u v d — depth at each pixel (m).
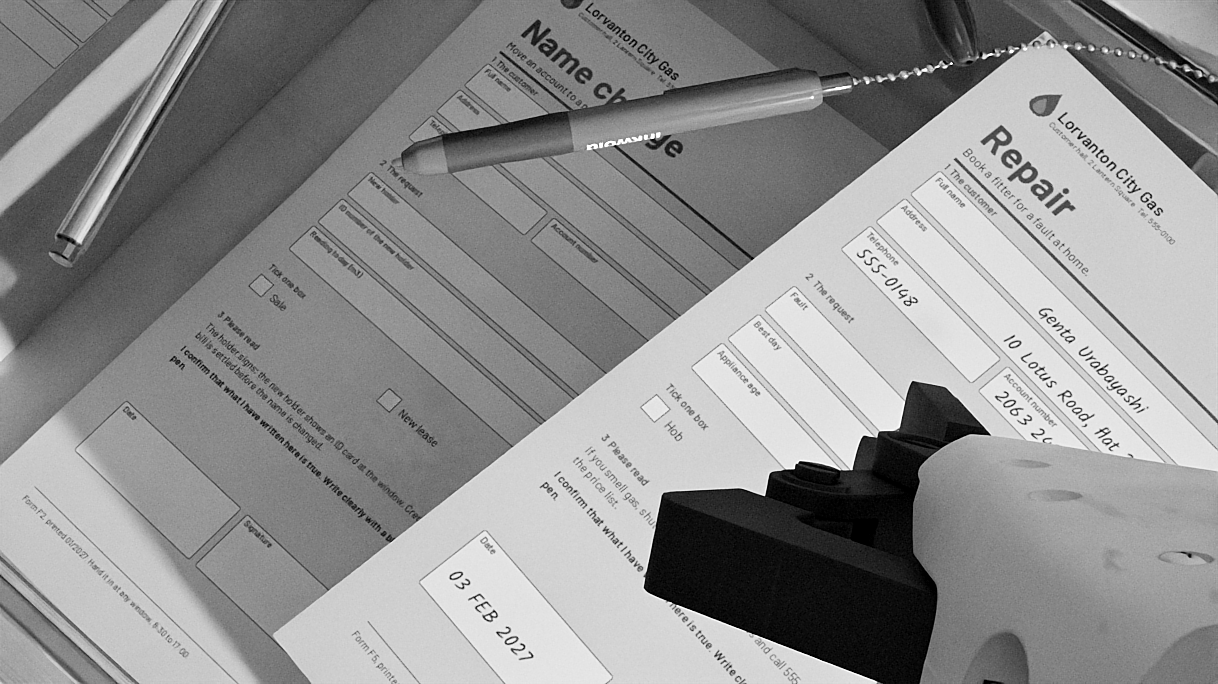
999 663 0.257
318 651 0.695
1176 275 0.738
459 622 0.698
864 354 0.729
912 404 0.378
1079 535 0.251
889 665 0.285
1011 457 0.290
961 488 0.283
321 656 0.695
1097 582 0.238
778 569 0.295
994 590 0.258
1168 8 0.776
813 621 0.292
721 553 0.300
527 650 0.695
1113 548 0.246
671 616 0.698
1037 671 0.239
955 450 0.299
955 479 0.287
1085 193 0.749
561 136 0.747
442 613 0.699
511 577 0.703
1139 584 0.234
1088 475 0.280
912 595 0.283
